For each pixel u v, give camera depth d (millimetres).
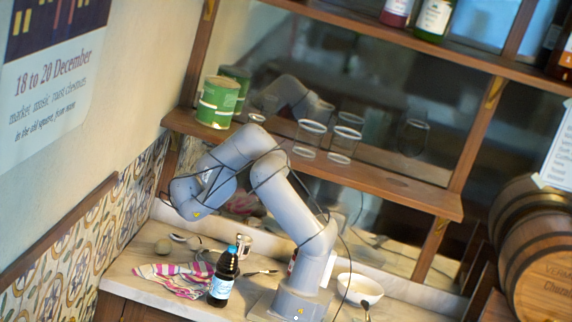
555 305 2346
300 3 2325
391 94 2555
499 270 2492
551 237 2336
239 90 2634
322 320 2399
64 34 1464
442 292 2741
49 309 1968
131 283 2401
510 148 2550
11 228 1529
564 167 2540
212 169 2321
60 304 2052
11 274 1571
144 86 2162
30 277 1740
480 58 2306
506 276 2399
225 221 2787
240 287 2558
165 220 2825
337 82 2571
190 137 2717
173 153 2733
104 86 1811
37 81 1412
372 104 2576
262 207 2759
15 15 1239
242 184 2743
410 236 2705
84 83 1664
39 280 1811
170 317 2413
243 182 2740
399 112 2570
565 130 2501
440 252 2706
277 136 2644
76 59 1570
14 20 1241
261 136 2277
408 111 2564
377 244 2735
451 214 2439
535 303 2354
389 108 2571
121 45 1835
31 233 1652
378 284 2693
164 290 2416
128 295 2392
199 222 2805
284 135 2660
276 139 2612
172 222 2823
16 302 1703
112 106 1926
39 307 1880
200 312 2371
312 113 2619
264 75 2603
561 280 2317
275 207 2218
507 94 2495
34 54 1360
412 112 2563
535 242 2349
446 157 2594
